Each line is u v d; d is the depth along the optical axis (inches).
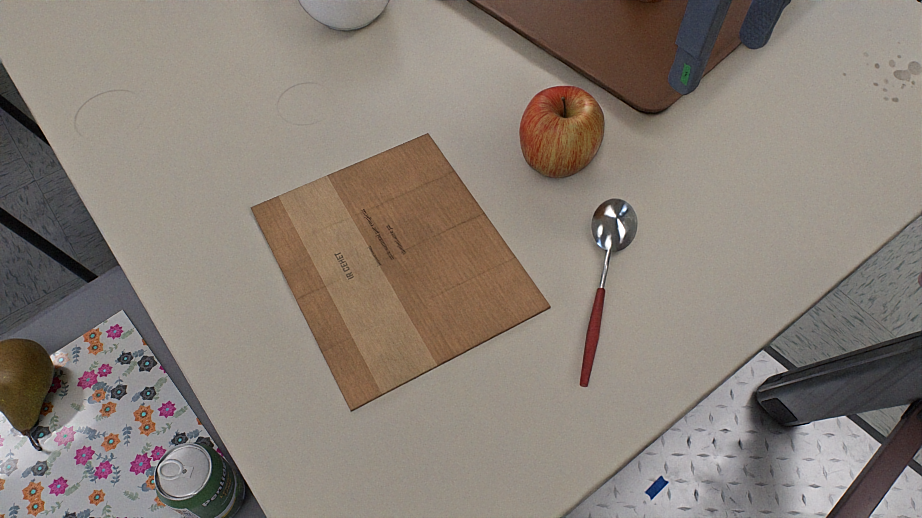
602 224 23.47
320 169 25.51
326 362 21.49
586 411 20.66
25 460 31.16
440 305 22.36
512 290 22.65
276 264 23.36
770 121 26.75
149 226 24.18
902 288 56.15
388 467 19.79
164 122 26.73
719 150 25.98
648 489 40.43
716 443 41.87
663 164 25.63
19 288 56.18
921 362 31.22
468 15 29.99
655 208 24.58
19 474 30.84
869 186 25.09
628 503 40.04
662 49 28.64
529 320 22.25
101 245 58.36
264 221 24.10
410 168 25.33
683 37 20.76
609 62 28.24
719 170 25.48
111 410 32.39
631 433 20.31
